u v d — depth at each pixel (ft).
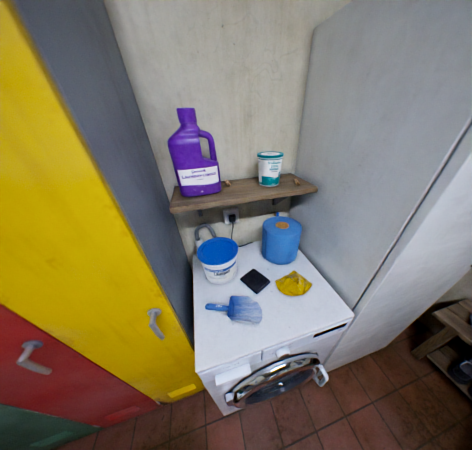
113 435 3.048
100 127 1.019
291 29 1.906
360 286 1.980
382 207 1.564
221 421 3.153
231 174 2.625
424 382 3.531
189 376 2.787
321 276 2.555
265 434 3.009
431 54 1.083
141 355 2.015
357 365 3.802
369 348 3.517
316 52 1.971
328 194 2.210
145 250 1.338
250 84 2.074
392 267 1.587
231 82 2.012
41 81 0.684
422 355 3.728
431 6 1.046
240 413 3.232
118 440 2.998
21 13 0.625
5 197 0.855
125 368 2.075
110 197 0.994
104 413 2.623
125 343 1.798
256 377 2.097
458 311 3.330
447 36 1.006
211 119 2.158
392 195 1.462
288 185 2.358
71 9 0.951
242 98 2.129
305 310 2.112
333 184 2.094
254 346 1.794
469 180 1.151
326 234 2.395
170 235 2.244
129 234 1.145
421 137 1.206
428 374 3.637
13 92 0.681
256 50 1.919
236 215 2.939
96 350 1.725
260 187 2.321
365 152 1.624
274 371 2.089
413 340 4.190
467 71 0.960
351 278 2.093
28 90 0.688
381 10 1.295
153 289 1.485
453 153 1.098
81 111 0.867
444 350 3.674
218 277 2.368
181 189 2.042
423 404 3.264
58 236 1.027
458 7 0.949
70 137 0.799
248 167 2.640
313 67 2.058
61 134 0.785
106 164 1.008
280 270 2.678
